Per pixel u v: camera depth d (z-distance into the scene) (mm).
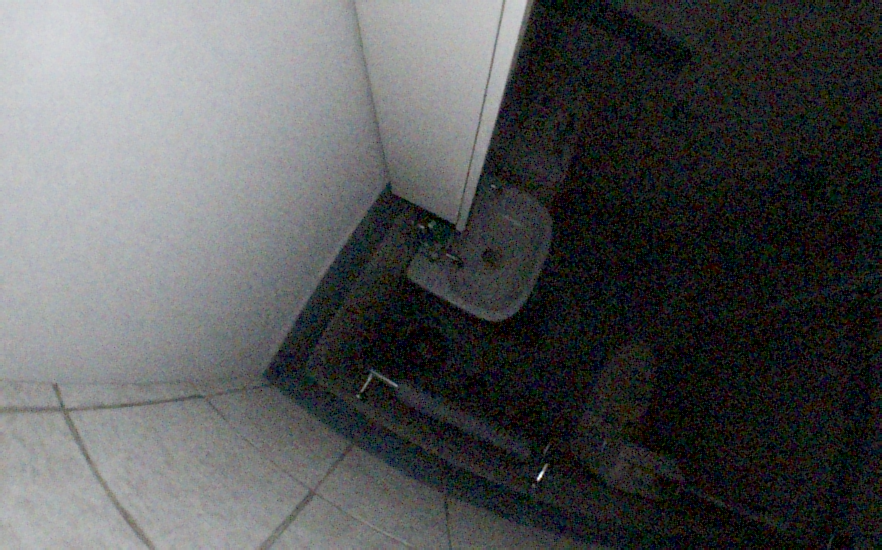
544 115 1143
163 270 159
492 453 652
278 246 290
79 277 93
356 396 550
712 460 1034
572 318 1696
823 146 473
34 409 53
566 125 1156
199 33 102
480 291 1059
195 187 160
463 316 1714
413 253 955
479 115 244
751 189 992
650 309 1696
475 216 1057
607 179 1793
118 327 130
